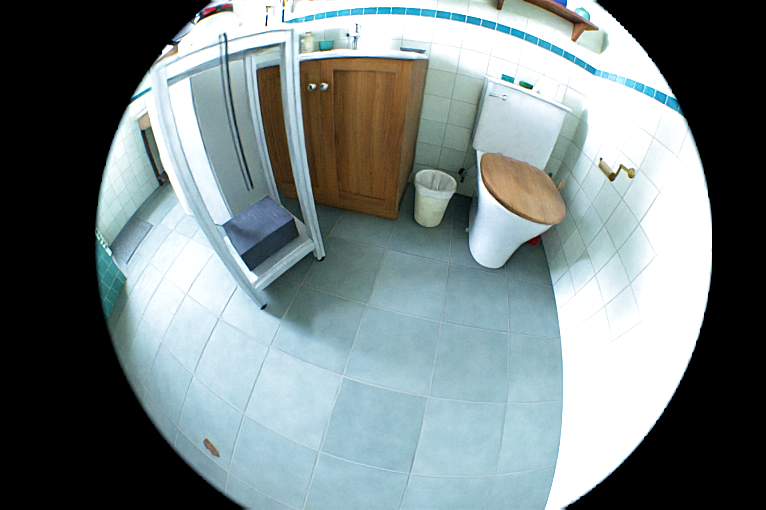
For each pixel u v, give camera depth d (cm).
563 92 80.9
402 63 61.7
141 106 67.7
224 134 72.6
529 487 36.9
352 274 97.6
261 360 66.0
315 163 100.1
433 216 116.0
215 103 59.2
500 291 99.0
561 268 98.7
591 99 73.3
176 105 47.8
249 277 72.8
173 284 75.7
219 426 42.4
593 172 78.7
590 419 42.0
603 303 61.5
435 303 92.3
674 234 30.3
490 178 76.7
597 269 70.0
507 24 64.2
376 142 88.1
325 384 65.3
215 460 30.7
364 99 74.9
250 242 71.5
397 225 121.1
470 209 129.6
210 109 58.1
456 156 128.6
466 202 142.3
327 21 76.5
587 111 79.0
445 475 45.6
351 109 78.7
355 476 43.5
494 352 78.9
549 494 31.4
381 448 52.2
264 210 83.4
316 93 74.1
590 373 54.7
